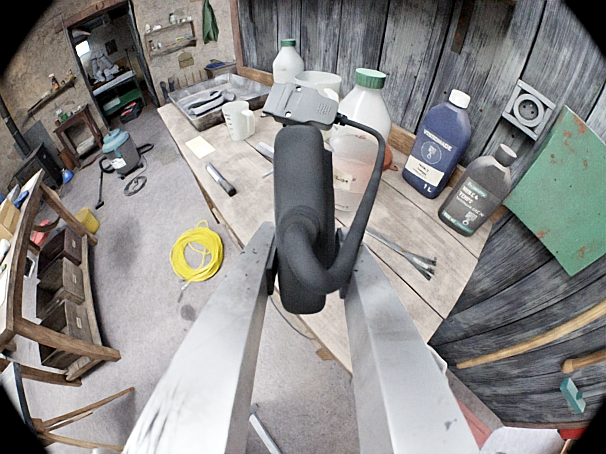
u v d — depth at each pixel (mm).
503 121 290
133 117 2624
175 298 1100
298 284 78
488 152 356
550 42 112
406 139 498
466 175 307
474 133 361
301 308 81
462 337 703
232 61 2832
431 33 290
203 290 1144
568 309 272
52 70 950
